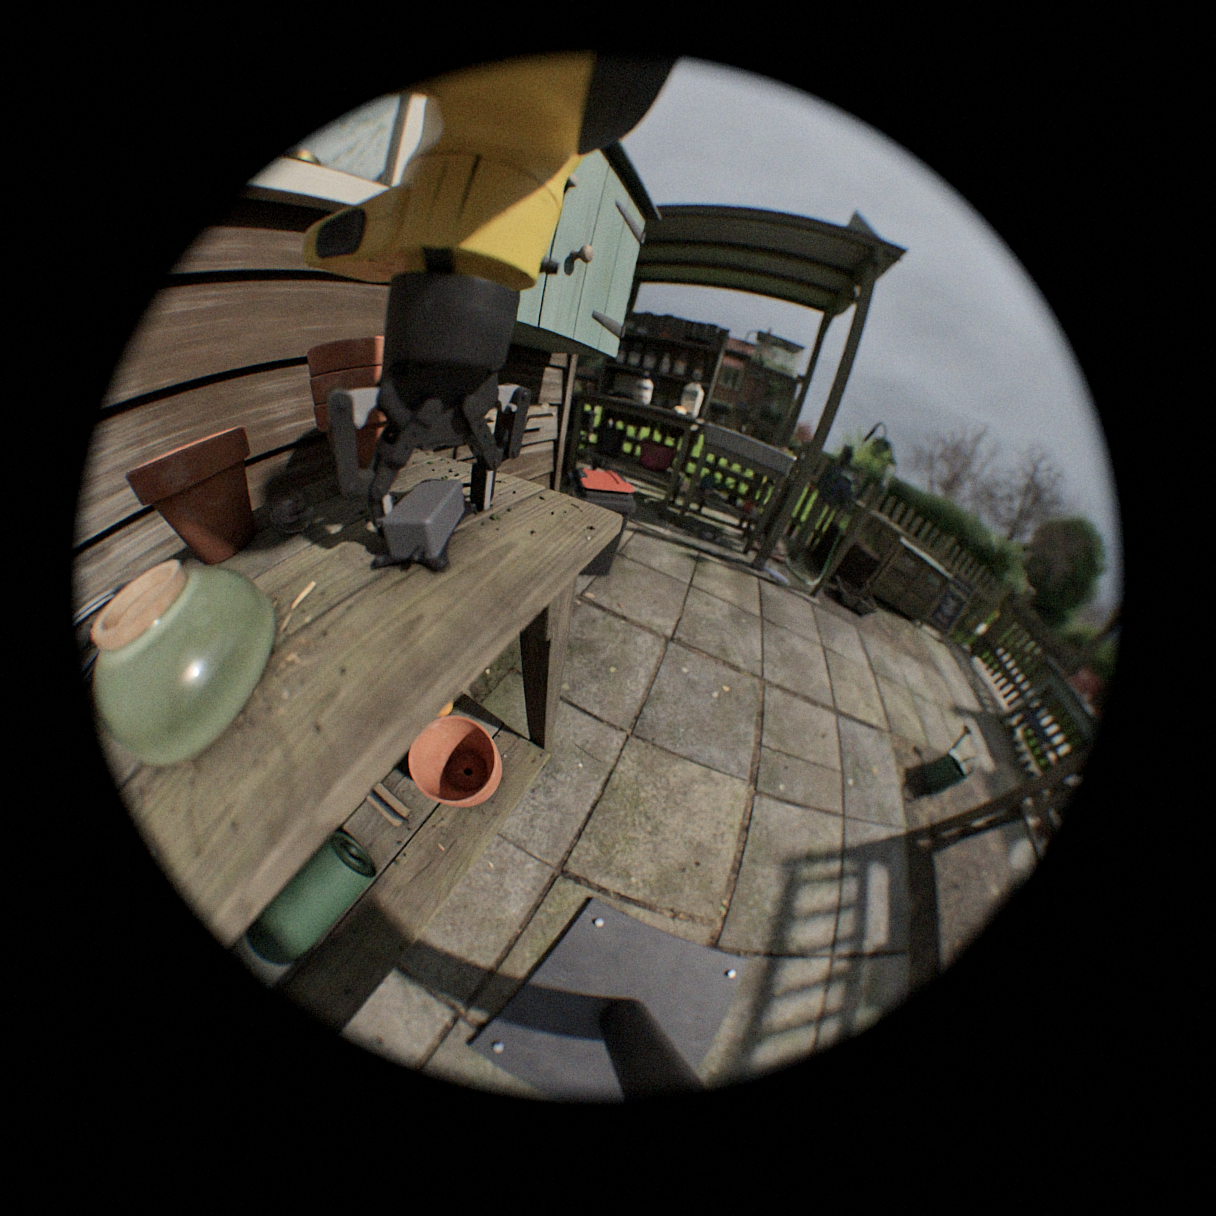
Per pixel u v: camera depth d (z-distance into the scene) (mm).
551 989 182
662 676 1017
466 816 364
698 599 1444
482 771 413
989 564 1517
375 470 130
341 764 60
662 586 1478
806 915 293
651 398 2177
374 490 123
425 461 313
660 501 2519
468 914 306
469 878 383
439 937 235
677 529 2092
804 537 1995
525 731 760
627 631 1177
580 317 356
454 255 59
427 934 231
